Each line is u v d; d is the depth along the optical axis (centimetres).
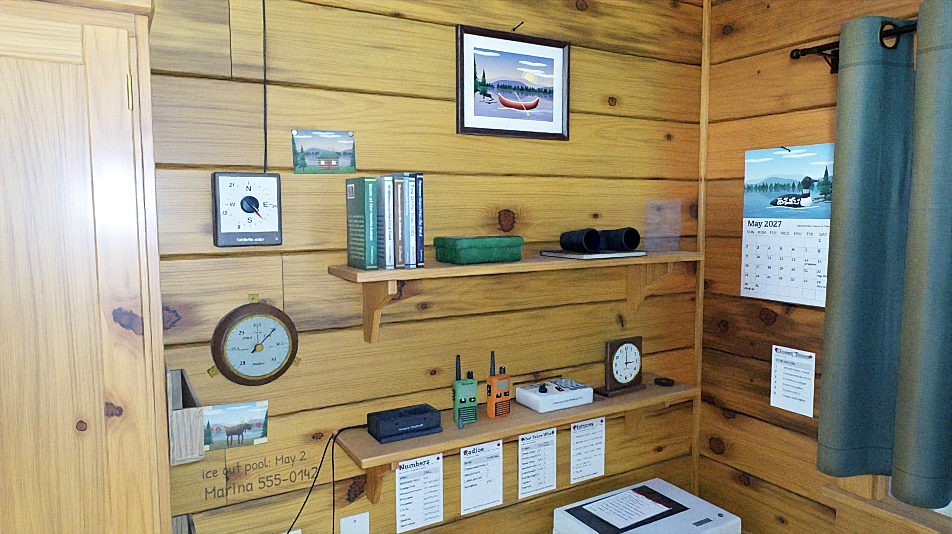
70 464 92.8
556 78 167.6
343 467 145.8
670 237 196.9
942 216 130.5
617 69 179.0
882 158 145.7
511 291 166.1
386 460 129.3
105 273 92.7
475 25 155.0
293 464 139.8
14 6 86.7
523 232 166.7
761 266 182.2
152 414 99.0
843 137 146.3
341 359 143.7
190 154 124.9
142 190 96.1
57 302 90.5
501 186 162.2
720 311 196.4
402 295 150.3
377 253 134.2
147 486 97.6
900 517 149.3
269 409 136.3
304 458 141.0
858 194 145.2
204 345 128.9
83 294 92.1
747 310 188.0
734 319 192.1
